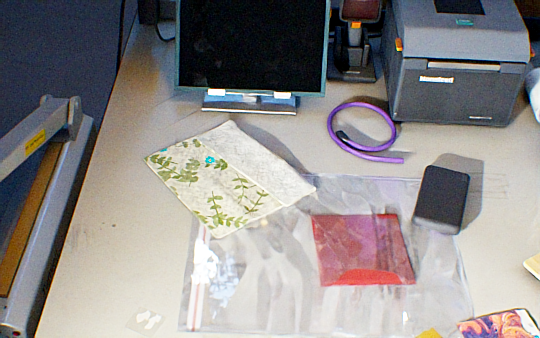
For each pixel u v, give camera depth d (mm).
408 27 1175
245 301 957
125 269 989
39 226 1047
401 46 1175
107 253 1009
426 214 1065
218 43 1238
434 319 949
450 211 1074
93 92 2814
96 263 994
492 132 1251
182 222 1059
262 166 1148
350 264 1008
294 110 1263
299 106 1281
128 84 1307
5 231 1041
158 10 1468
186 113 1252
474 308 966
